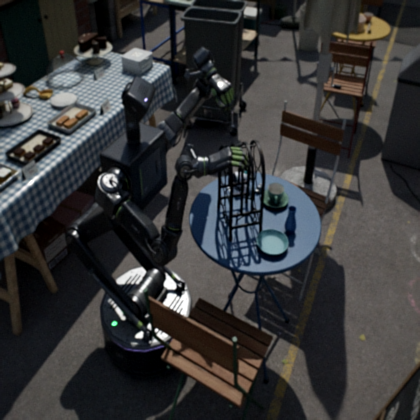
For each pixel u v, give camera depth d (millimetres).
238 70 4205
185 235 3191
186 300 2422
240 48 4123
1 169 2319
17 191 2255
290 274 2921
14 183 2304
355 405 2274
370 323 2640
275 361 2456
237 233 2061
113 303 2404
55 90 3080
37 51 4598
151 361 2267
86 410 2254
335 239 3162
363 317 2672
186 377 2386
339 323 2640
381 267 2967
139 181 1884
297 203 2221
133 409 2258
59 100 2893
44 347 2520
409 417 1660
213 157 1603
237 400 1770
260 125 4320
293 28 6224
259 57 5529
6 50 4255
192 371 1862
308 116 4450
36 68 4634
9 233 2193
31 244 2513
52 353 2492
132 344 2221
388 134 3756
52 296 2786
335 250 3082
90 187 3600
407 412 1713
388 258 3027
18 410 2253
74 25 5017
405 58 3671
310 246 2000
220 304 2742
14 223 2239
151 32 6159
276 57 5530
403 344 2536
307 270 2722
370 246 3111
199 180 3670
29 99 2982
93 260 2231
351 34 3928
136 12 6780
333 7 2704
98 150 2748
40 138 2614
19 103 2856
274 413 2241
